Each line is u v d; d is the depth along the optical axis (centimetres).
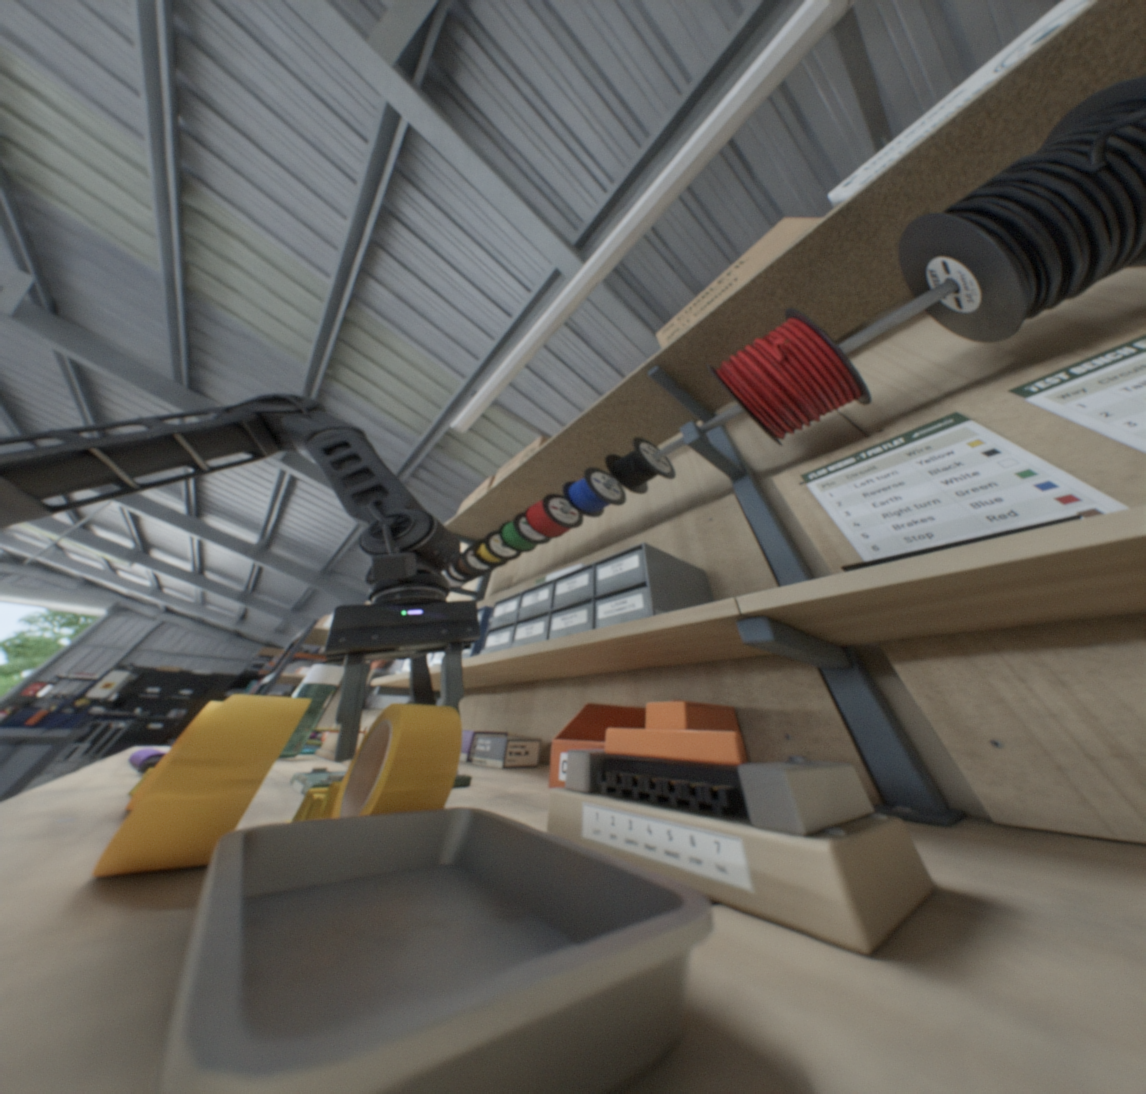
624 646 45.0
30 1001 7.9
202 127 153.6
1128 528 18.4
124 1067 6.5
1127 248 33.2
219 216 179.3
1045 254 33.8
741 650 45.1
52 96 156.0
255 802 27.4
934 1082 6.7
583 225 147.6
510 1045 5.6
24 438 38.9
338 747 21.1
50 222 199.5
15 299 223.6
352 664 24.8
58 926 10.7
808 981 9.4
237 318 222.2
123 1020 7.5
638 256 157.0
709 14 108.1
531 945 10.1
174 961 9.4
